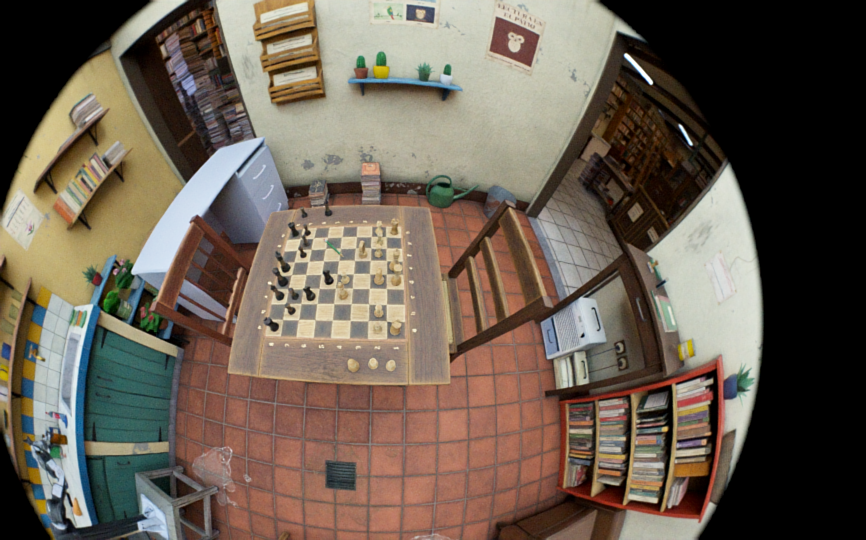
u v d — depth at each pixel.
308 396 1.254
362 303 0.644
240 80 0.712
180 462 1.029
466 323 1.409
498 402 1.218
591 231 1.841
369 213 0.777
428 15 0.378
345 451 1.140
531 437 1.117
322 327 0.619
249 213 1.353
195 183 0.963
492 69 0.660
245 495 1.000
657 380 0.476
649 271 0.481
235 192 1.152
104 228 0.683
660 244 0.443
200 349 1.353
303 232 0.749
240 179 1.057
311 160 1.511
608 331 0.939
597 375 1.009
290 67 0.719
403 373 0.572
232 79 1.218
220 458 1.081
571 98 0.593
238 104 1.488
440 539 0.905
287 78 0.784
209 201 0.867
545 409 1.176
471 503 0.990
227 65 0.990
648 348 0.444
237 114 1.576
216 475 1.031
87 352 0.449
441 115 1.103
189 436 1.115
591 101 0.487
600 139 2.089
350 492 1.047
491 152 1.321
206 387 1.254
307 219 0.773
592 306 0.966
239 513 0.941
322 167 1.589
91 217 0.525
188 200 0.892
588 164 1.983
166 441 0.989
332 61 0.730
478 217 1.771
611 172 1.569
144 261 0.743
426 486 1.053
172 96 0.716
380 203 1.816
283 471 1.083
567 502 0.795
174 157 1.130
